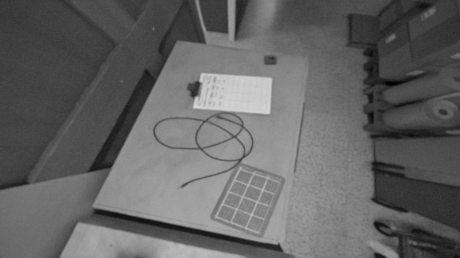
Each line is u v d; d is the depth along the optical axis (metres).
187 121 0.369
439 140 0.837
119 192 0.319
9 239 0.214
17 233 0.221
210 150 0.346
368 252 0.999
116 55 0.298
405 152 0.983
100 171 0.339
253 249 0.308
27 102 0.202
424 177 1.146
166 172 0.331
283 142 0.351
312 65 1.485
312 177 1.151
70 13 0.220
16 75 0.186
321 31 1.627
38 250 0.257
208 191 0.318
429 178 1.144
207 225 0.299
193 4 0.536
